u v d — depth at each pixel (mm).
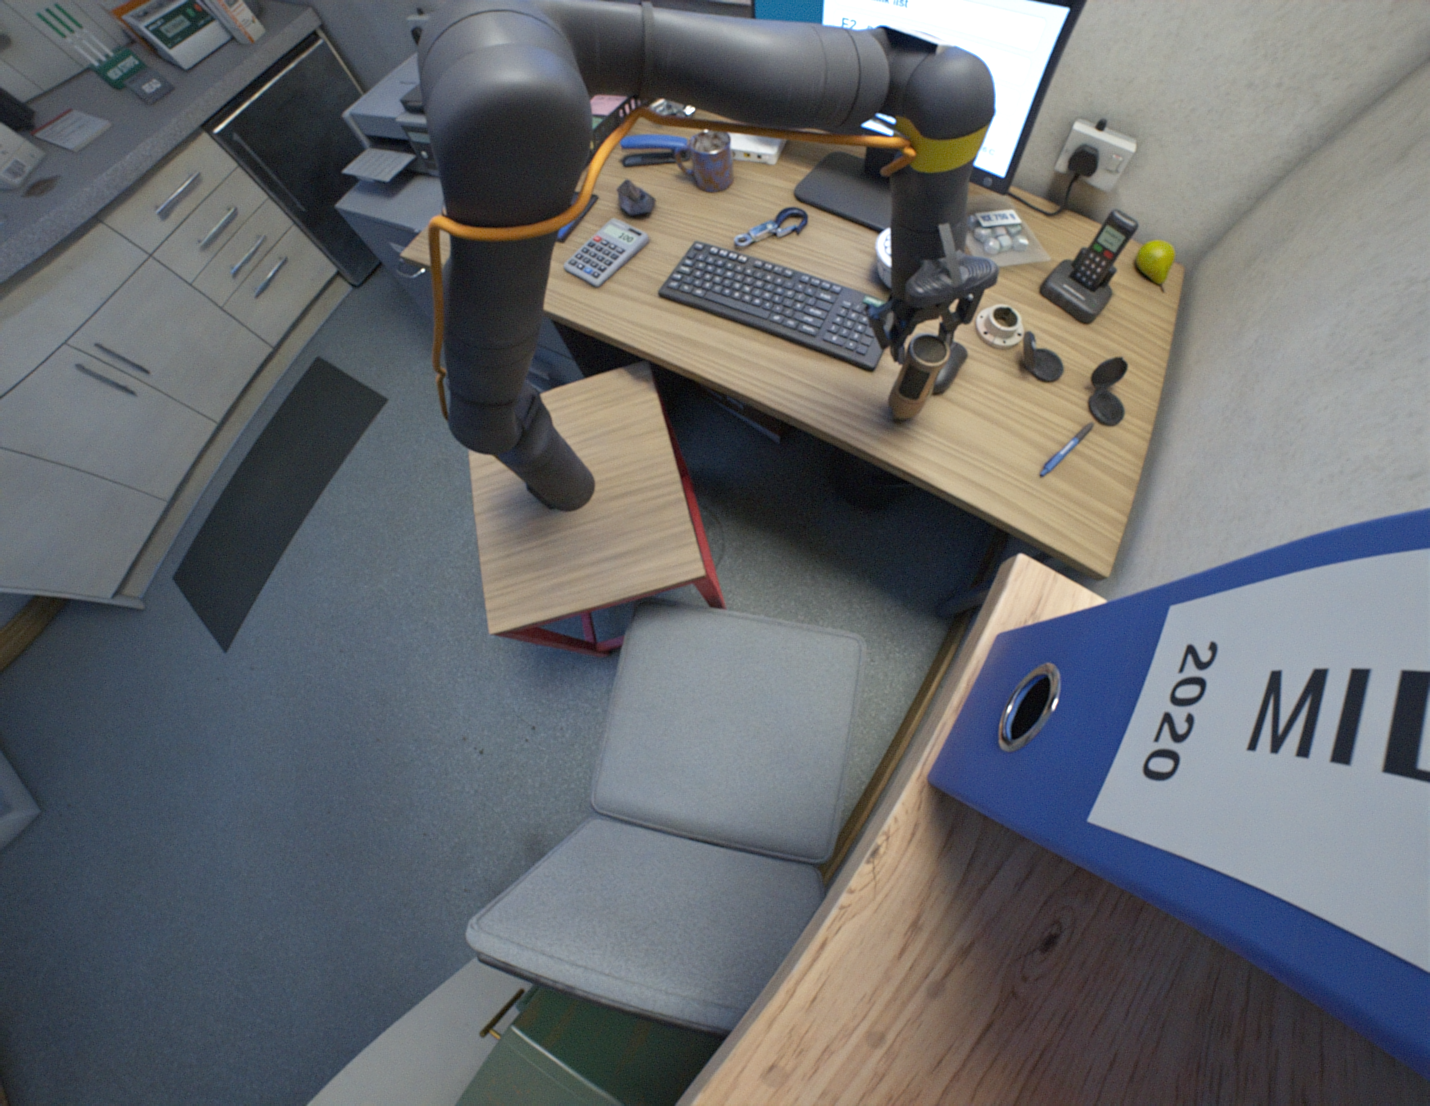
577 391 950
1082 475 682
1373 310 367
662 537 845
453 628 1519
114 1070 1225
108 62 1231
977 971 179
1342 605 61
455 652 1496
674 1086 516
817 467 1524
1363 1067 154
